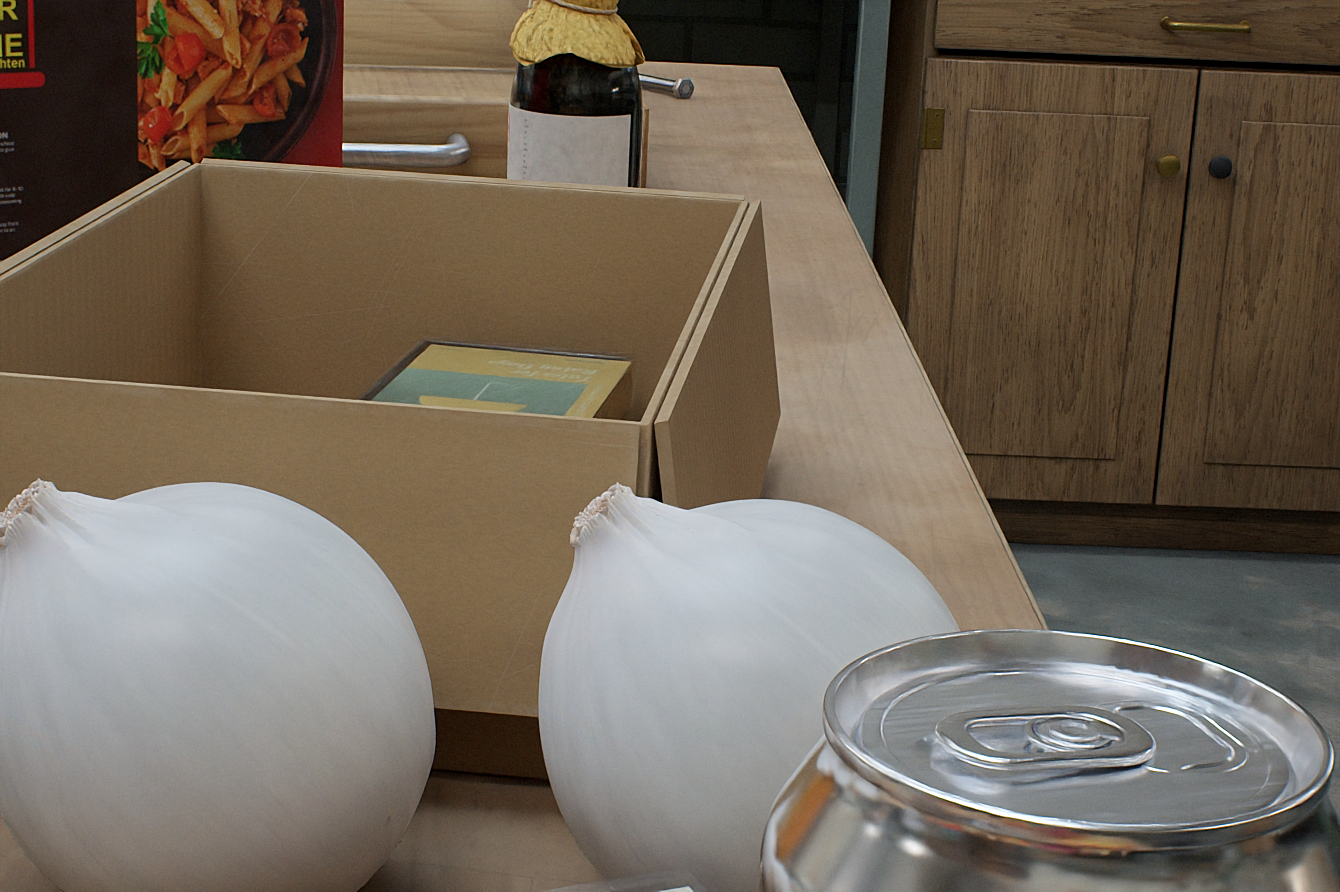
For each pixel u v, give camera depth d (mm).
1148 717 276
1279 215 3086
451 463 532
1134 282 3110
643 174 1164
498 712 533
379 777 455
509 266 792
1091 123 3048
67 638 440
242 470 537
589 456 529
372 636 457
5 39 880
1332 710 2750
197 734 435
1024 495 3186
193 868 443
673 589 453
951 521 752
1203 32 3024
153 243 752
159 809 437
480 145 1149
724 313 654
